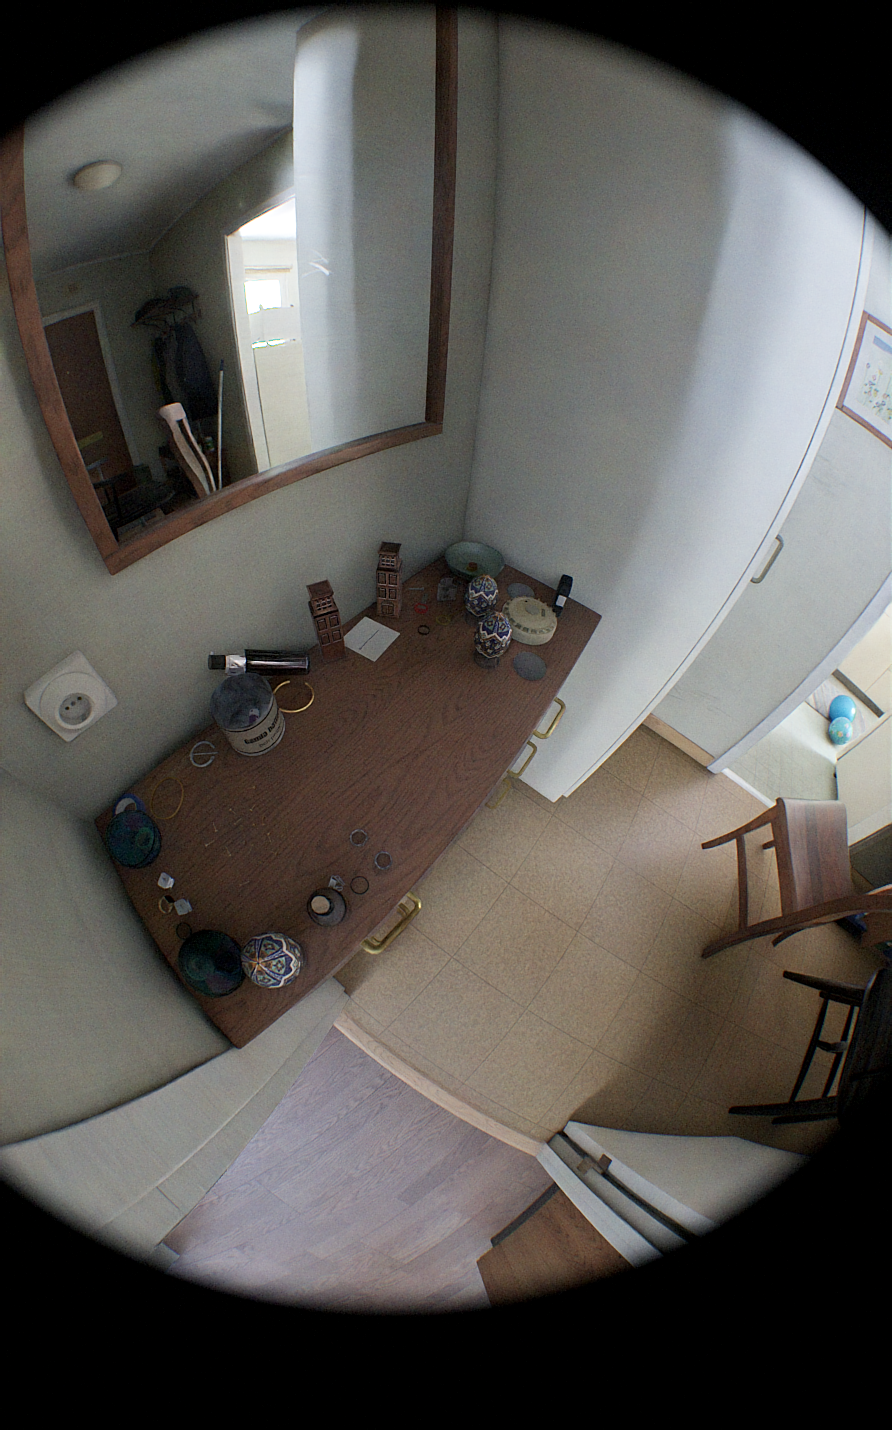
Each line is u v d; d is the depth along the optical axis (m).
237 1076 0.190
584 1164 0.260
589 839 1.099
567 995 0.755
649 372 0.371
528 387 0.524
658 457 0.446
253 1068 0.220
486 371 0.553
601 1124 0.415
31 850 0.226
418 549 0.734
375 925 0.338
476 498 0.756
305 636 0.605
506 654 0.598
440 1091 0.578
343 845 0.398
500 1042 0.678
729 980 0.642
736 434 0.330
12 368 0.126
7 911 0.141
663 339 0.321
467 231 0.324
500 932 0.917
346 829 0.412
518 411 0.568
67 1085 0.064
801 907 0.469
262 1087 0.206
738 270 0.169
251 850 0.387
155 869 0.356
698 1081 0.415
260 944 0.252
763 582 0.768
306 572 0.529
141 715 0.411
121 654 0.351
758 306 0.186
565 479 0.591
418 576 0.735
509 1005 0.757
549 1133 0.433
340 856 0.389
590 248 0.287
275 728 0.468
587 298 0.352
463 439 0.641
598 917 0.913
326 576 0.568
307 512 0.469
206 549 0.380
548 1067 0.600
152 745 0.447
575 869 1.033
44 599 0.250
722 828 1.046
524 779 1.250
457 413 0.583
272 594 0.499
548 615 0.612
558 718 0.605
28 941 0.140
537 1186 0.288
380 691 0.548
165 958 0.307
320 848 0.395
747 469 0.345
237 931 0.321
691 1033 0.556
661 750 1.314
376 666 0.579
